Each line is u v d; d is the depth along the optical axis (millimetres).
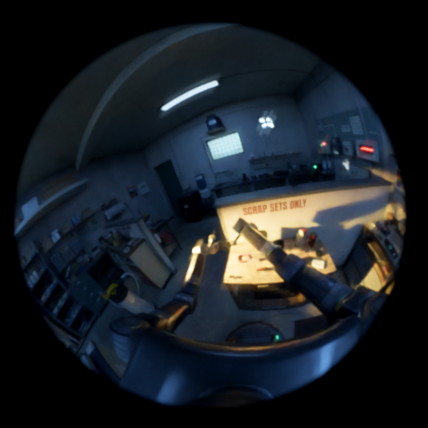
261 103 1628
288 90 1050
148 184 3370
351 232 510
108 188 2089
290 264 275
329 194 499
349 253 592
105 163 1947
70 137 512
